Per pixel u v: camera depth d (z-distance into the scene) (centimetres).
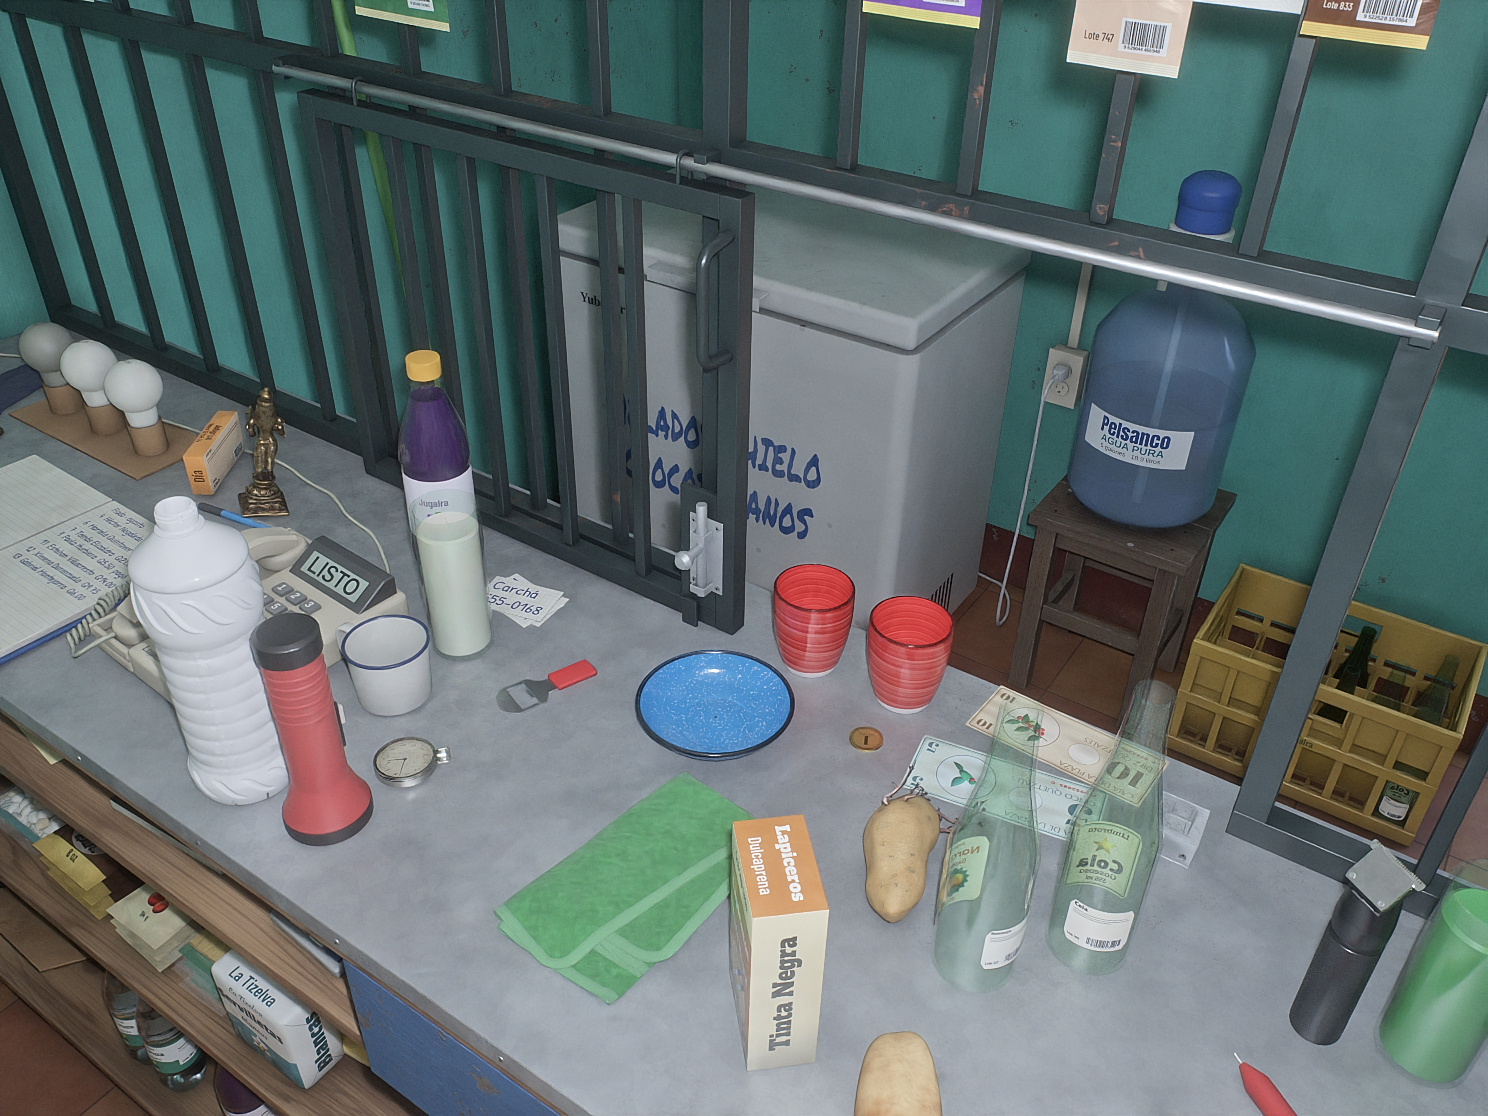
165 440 140.7
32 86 146.0
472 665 110.7
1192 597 243.4
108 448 141.2
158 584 83.8
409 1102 129.1
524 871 91.2
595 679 109.4
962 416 227.0
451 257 229.5
